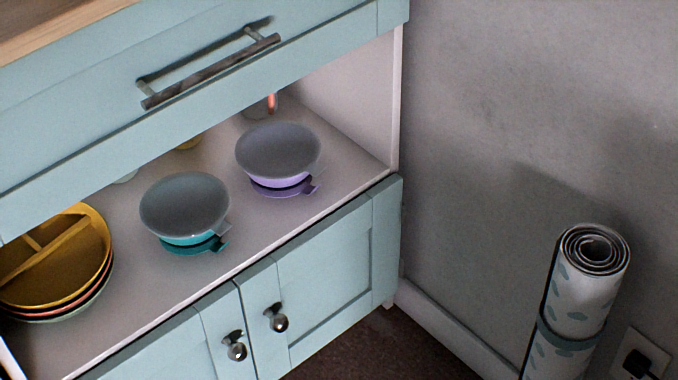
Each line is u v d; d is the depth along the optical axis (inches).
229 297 41.19
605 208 35.94
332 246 45.34
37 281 39.18
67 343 38.39
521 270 43.64
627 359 38.27
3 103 25.84
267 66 33.82
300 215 44.19
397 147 45.84
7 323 39.25
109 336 38.69
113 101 29.52
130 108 30.28
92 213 41.51
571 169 36.49
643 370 37.71
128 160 31.29
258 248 42.58
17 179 28.28
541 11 33.03
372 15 36.66
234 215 44.30
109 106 29.51
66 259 40.17
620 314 38.72
